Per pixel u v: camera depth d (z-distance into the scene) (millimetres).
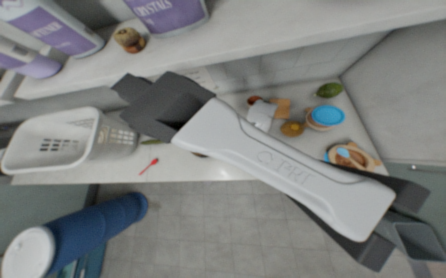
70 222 927
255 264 1116
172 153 638
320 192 88
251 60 457
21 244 835
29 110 762
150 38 255
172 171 606
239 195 1319
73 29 232
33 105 701
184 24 222
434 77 306
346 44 411
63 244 825
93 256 1299
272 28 196
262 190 1291
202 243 1247
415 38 327
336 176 92
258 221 1213
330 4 188
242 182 1354
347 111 536
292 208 1193
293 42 190
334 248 1048
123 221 1182
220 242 1220
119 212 1186
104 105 756
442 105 301
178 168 605
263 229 1185
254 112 374
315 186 89
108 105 760
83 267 1214
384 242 83
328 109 496
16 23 205
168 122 95
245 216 1248
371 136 487
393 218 863
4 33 317
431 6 155
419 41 321
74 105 732
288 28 190
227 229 1243
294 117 573
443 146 310
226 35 212
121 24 298
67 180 716
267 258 1113
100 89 584
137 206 1365
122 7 278
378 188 90
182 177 587
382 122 440
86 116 590
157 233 1359
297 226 1142
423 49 317
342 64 511
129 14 292
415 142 361
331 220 90
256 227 1201
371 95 462
